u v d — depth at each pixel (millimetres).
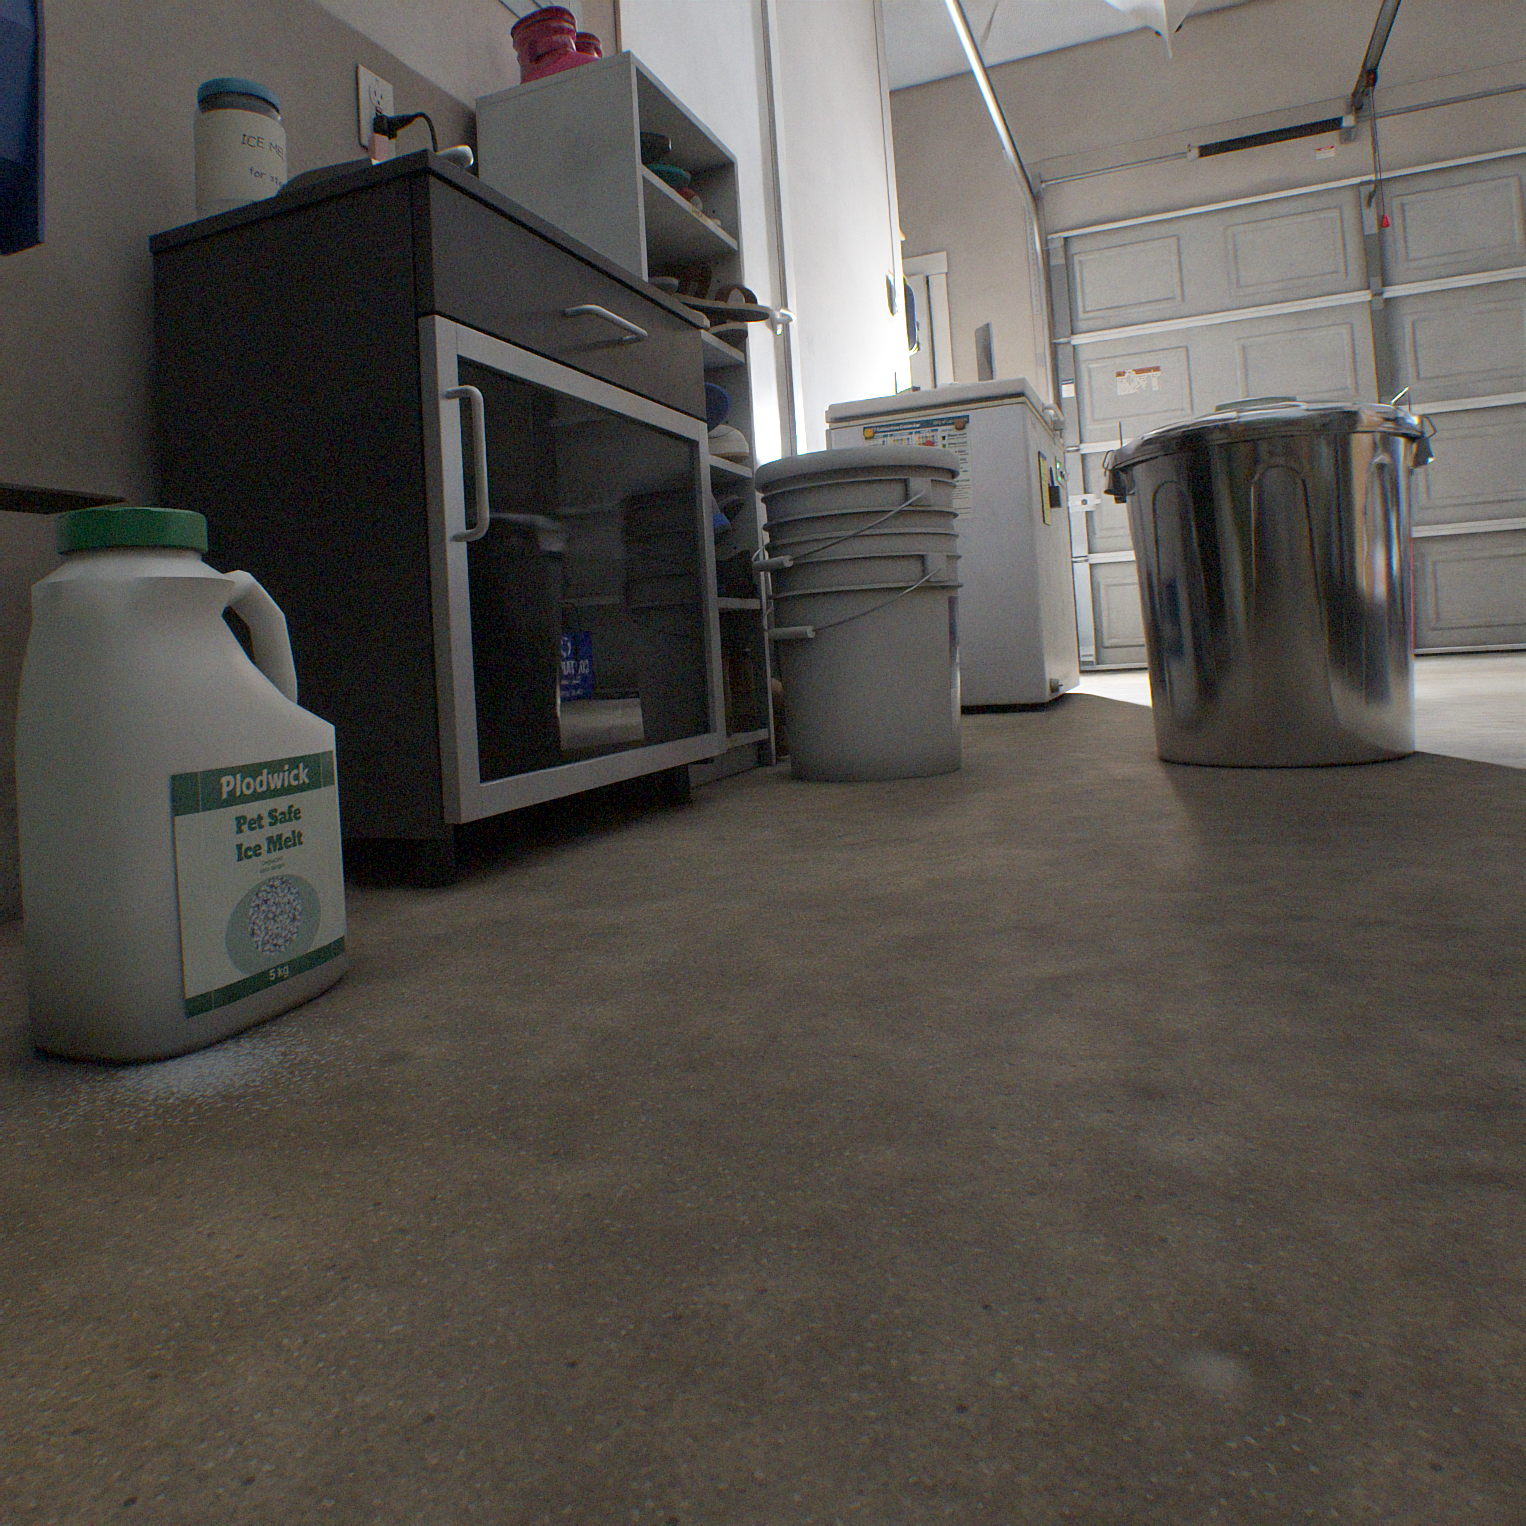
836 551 1596
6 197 786
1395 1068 464
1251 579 1435
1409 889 764
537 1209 392
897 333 4226
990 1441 262
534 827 1331
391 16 1529
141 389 1120
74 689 569
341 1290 345
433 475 963
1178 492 1502
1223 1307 308
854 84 3901
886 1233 362
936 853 1017
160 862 566
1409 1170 377
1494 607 4542
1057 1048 517
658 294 1376
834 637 1604
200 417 1077
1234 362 4949
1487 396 4509
